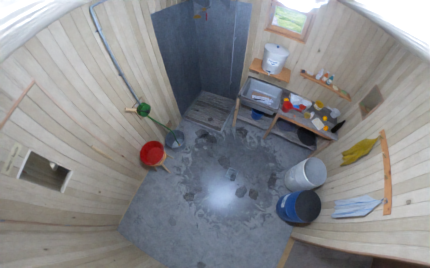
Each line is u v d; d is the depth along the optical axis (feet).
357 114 3.863
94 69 2.455
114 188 4.714
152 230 5.505
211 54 6.325
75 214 2.906
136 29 2.927
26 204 1.207
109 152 4.020
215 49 5.979
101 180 3.949
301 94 5.948
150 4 2.725
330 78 4.242
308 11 2.835
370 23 1.744
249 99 5.746
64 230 2.372
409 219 0.816
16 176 1.017
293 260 4.725
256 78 6.411
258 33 4.494
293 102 5.673
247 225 5.690
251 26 4.350
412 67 1.095
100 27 1.966
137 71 3.836
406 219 0.881
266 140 7.630
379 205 1.774
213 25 4.886
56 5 0.351
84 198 3.284
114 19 2.140
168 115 6.716
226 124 8.092
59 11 0.575
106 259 2.872
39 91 1.301
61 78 1.714
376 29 1.739
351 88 4.159
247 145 7.496
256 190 6.423
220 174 6.801
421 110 0.984
